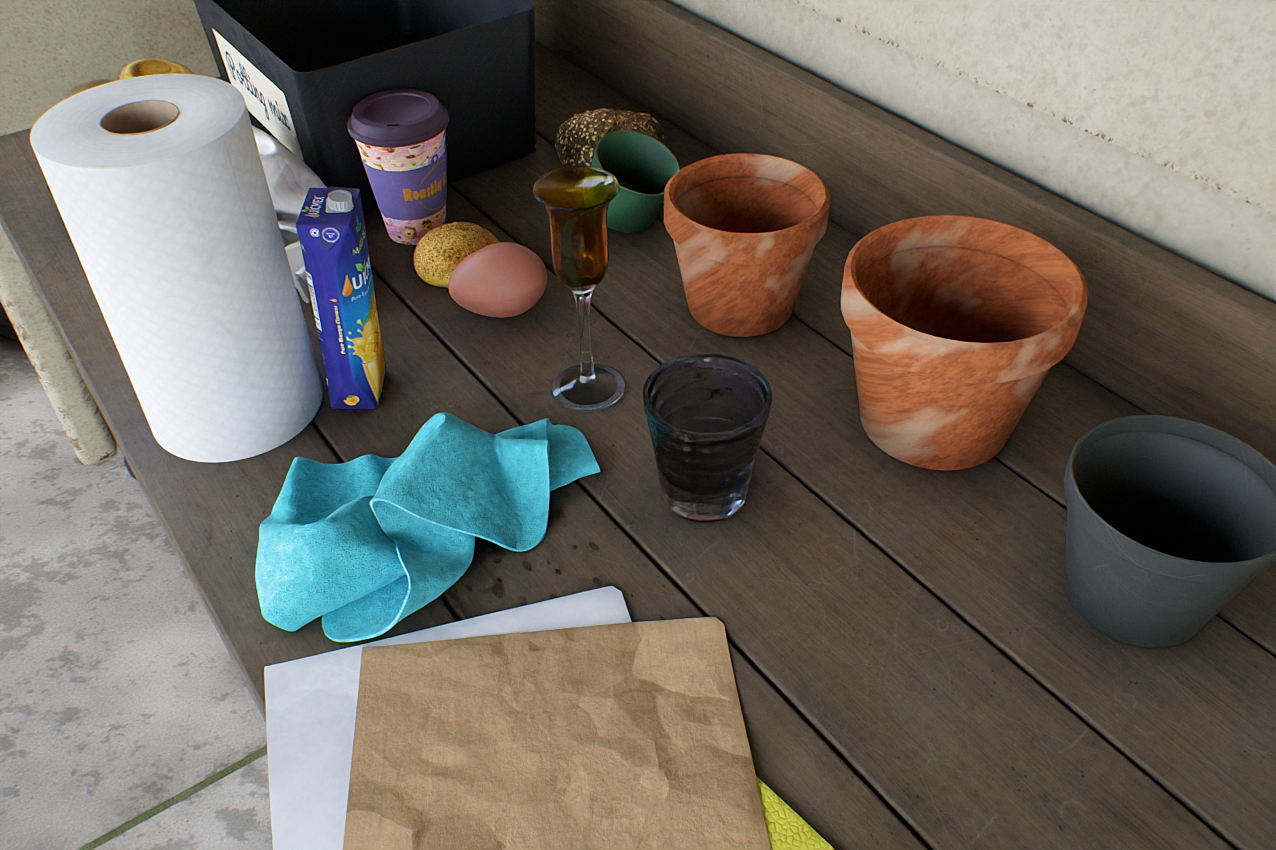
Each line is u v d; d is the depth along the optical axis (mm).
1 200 1059
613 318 894
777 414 801
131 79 712
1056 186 823
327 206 721
